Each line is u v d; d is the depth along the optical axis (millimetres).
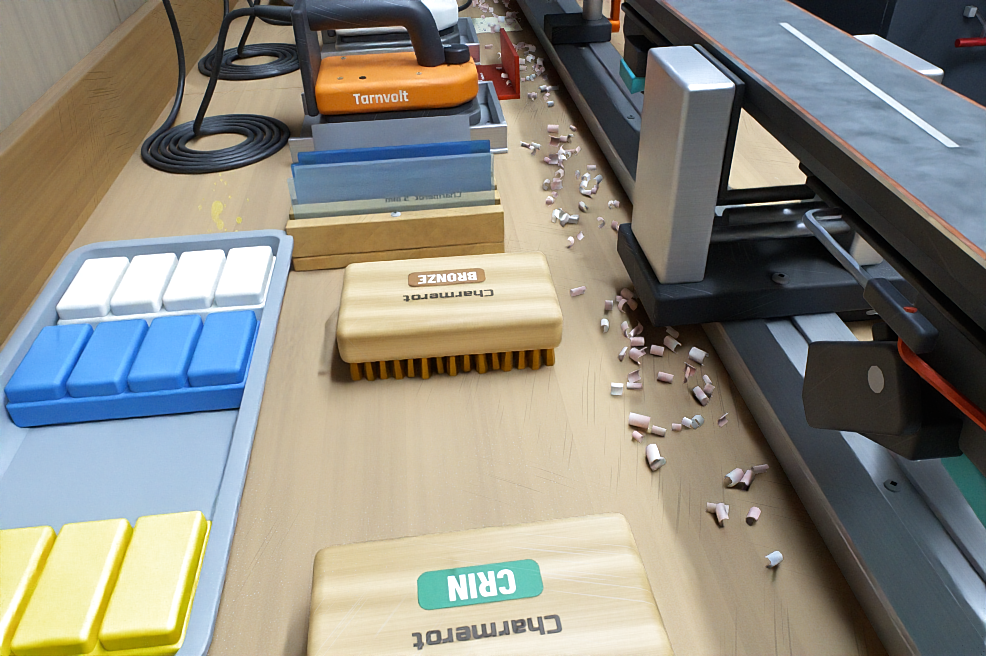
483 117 752
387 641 257
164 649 281
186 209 616
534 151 683
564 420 402
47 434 401
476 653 252
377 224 516
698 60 392
